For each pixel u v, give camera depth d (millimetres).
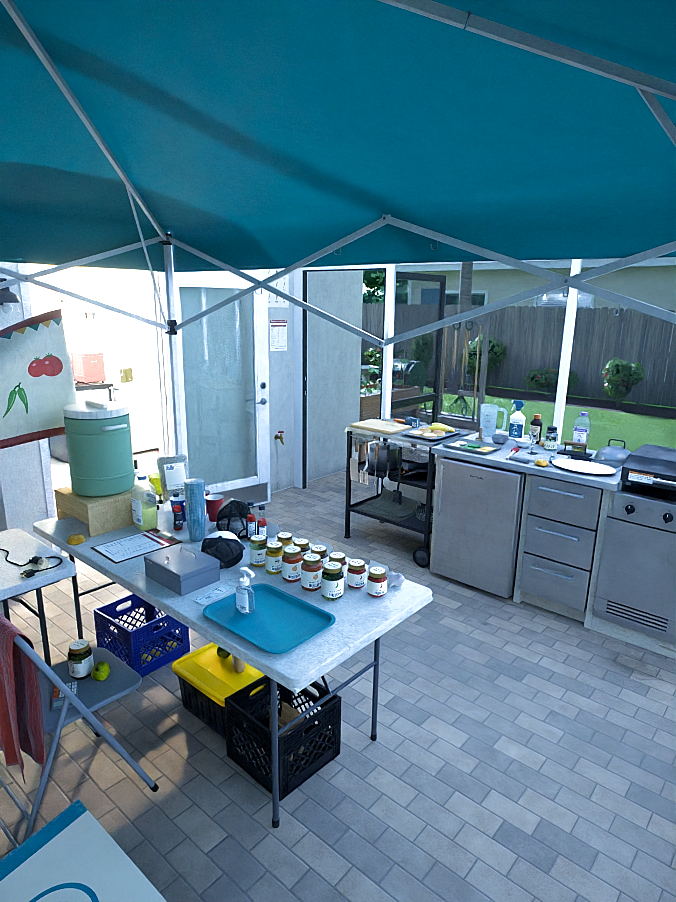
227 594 2174
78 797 2169
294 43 1346
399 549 4409
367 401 6564
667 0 814
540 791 2236
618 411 10374
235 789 2218
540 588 3501
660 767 2364
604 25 966
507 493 3479
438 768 2337
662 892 1858
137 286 7159
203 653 2704
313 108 1602
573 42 1175
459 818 2112
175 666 2591
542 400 11421
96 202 2629
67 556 4175
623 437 8298
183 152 2100
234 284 4652
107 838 1673
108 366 7065
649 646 3166
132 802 2152
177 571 2161
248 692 2379
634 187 1680
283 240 2658
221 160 2072
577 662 3051
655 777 2313
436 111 1468
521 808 2159
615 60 1207
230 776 2278
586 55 1175
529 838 2038
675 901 1831
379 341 2326
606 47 1167
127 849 1968
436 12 1135
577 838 2041
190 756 2374
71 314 6618
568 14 962
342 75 1416
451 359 13693
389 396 4967
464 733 2531
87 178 2401
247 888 1846
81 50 1613
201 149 2030
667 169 1572
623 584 3173
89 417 2623
